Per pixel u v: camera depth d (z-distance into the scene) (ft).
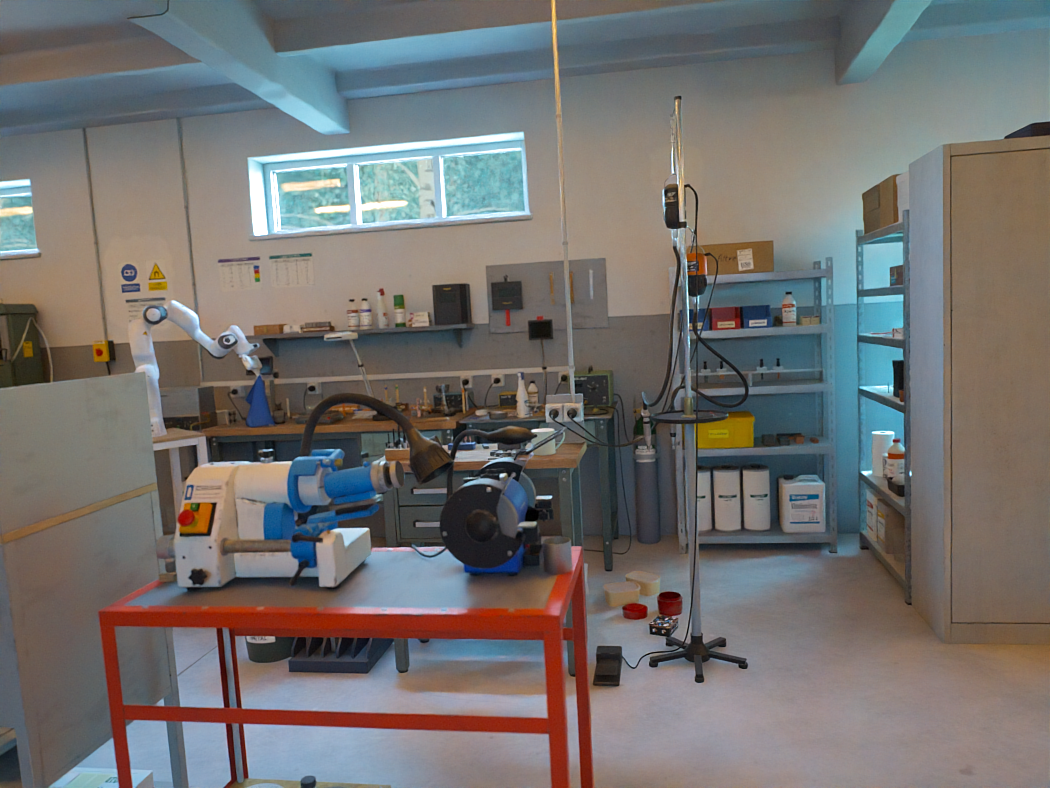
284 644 11.106
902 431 15.286
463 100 15.947
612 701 9.415
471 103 15.928
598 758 8.222
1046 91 14.257
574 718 9.066
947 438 10.184
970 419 10.115
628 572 14.051
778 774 7.766
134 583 6.740
